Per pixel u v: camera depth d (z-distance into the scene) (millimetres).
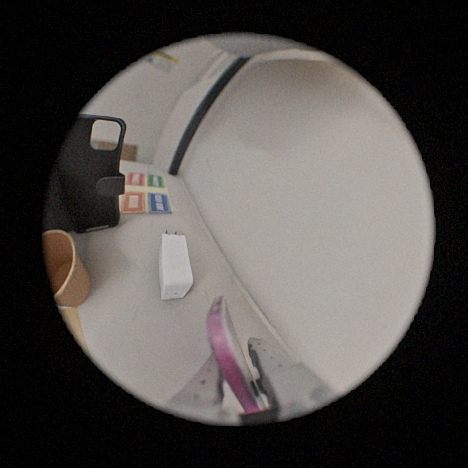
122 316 63
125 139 611
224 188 231
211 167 256
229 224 228
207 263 192
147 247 140
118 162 75
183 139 253
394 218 57
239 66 117
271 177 163
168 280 79
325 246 121
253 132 173
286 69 88
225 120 217
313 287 131
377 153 58
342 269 106
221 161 232
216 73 235
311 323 127
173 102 620
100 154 50
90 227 83
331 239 116
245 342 120
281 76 103
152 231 163
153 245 149
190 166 330
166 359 59
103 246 90
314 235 131
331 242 116
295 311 146
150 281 113
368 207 81
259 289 191
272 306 174
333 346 93
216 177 246
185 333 94
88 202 66
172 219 210
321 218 123
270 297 177
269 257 176
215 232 258
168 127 649
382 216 69
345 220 103
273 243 170
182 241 115
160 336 75
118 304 68
